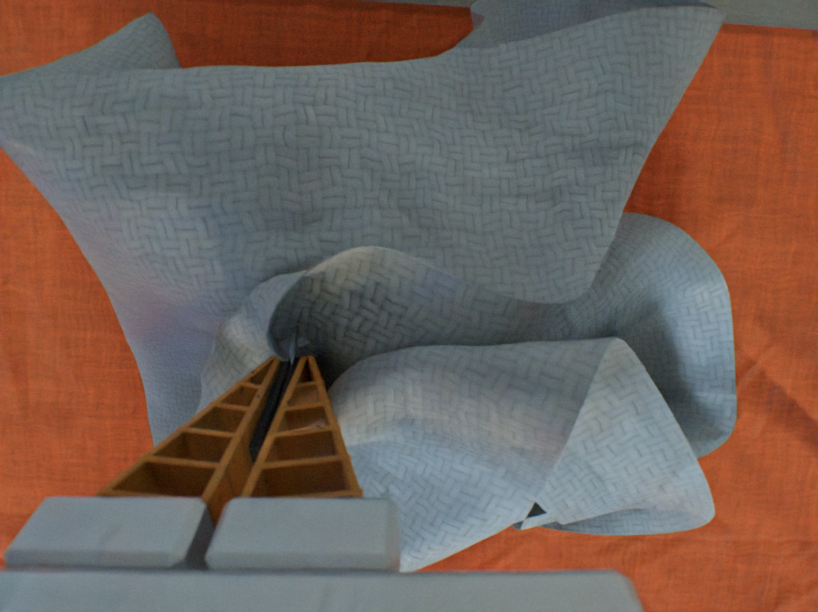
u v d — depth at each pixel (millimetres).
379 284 118
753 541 293
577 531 219
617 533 213
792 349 278
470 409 114
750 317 275
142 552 70
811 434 285
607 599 55
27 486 278
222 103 121
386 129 131
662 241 164
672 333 183
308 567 69
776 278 273
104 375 271
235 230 124
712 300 172
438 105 139
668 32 138
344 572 60
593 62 141
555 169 142
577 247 136
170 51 167
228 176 121
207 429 107
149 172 121
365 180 128
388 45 252
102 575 59
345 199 126
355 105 129
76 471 278
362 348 127
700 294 170
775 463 287
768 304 274
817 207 268
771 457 286
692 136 262
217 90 121
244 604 56
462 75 146
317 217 125
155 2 247
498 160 143
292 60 252
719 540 292
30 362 269
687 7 137
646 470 136
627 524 211
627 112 139
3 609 56
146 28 164
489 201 140
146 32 163
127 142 119
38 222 260
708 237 269
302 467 90
